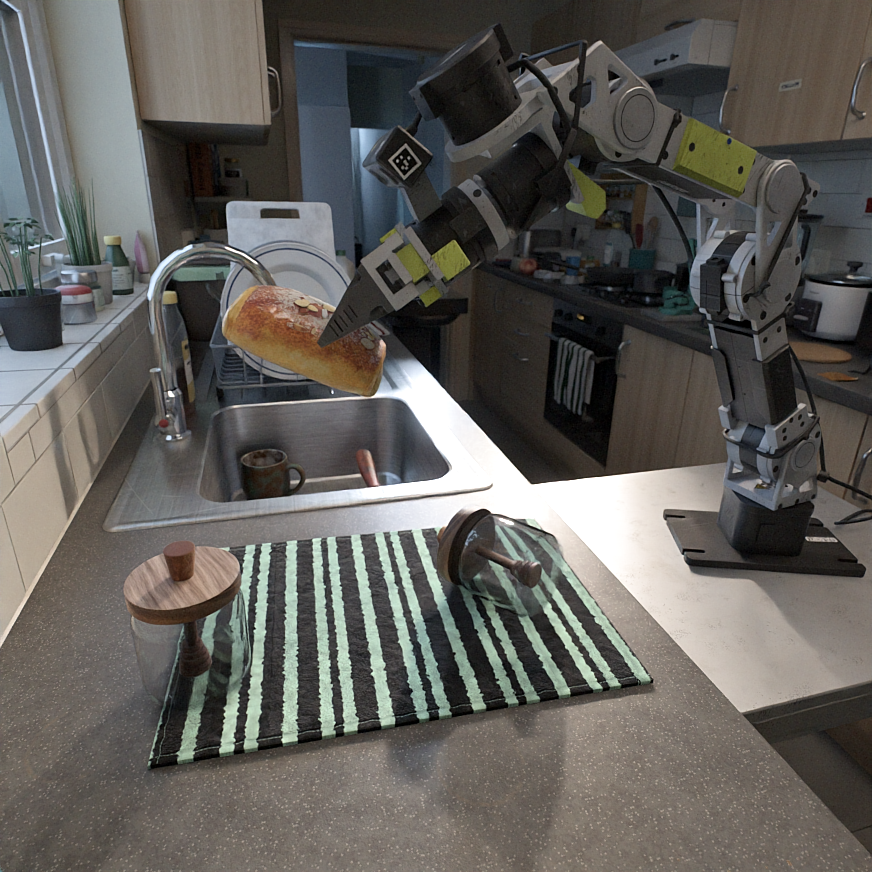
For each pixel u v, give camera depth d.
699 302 0.632
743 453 0.724
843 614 0.660
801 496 0.730
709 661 0.589
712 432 1.821
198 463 0.910
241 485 1.193
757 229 0.553
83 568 0.660
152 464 0.903
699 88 2.396
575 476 2.835
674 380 1.974
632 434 2.235
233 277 1.169
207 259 1.568
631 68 2.234
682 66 1.997
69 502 0.755
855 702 0.578
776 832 0.401
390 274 0.394
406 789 0.424
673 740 0.467
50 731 0.463
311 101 6.388
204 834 0.392
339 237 4.413
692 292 0.631
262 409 1.169
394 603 0.609
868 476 1.347
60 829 0.393
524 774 0.437
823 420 1.446
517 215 0.455
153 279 0.905
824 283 1.744
